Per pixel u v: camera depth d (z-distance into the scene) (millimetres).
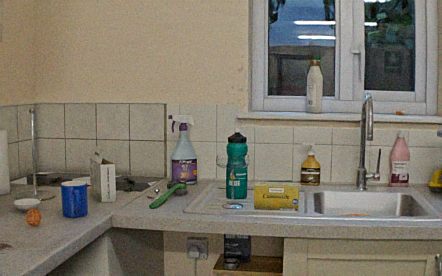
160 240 2045
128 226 1449
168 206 1566
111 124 2066
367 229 1347
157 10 1996
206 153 2018
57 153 2117
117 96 2058
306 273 1425
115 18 2025
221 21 1963
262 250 2036
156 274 1988
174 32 1995
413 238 1330
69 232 1251
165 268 2108
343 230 1357
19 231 1234
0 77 1830
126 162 2073
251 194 1764
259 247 2037
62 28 2064
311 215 1456
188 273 2094
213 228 1411
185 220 1420
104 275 1479
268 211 1530
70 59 2073
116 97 2059
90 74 2066
